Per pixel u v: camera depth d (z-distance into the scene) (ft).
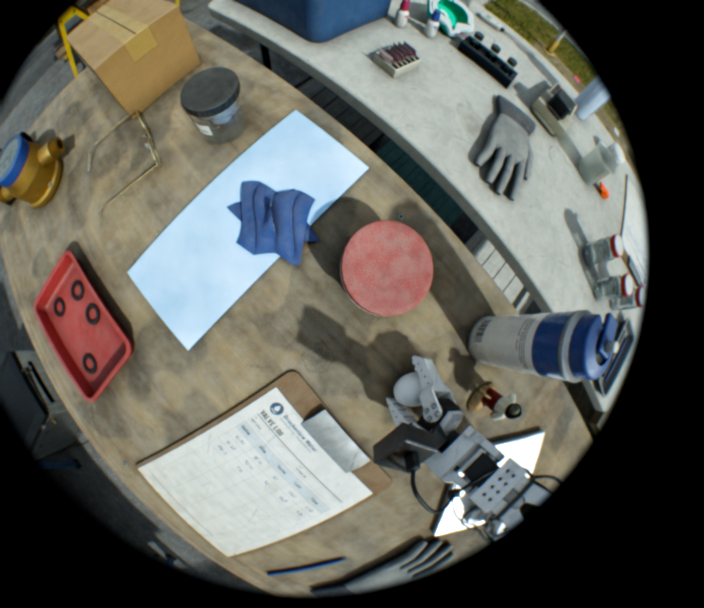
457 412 0.863
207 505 1.036
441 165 1.566
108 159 1.389
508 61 1.527
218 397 1.166
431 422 0.881
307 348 1.205
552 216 1.510
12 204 1.366
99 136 1.424
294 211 1.257
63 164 1.400
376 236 1.055
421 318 1.221
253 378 1.183
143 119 1.431
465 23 1.766
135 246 1.292
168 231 1.289
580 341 0.528
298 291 1.249
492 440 1.092
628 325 1.287
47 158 1.164
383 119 1.636
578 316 0.592
